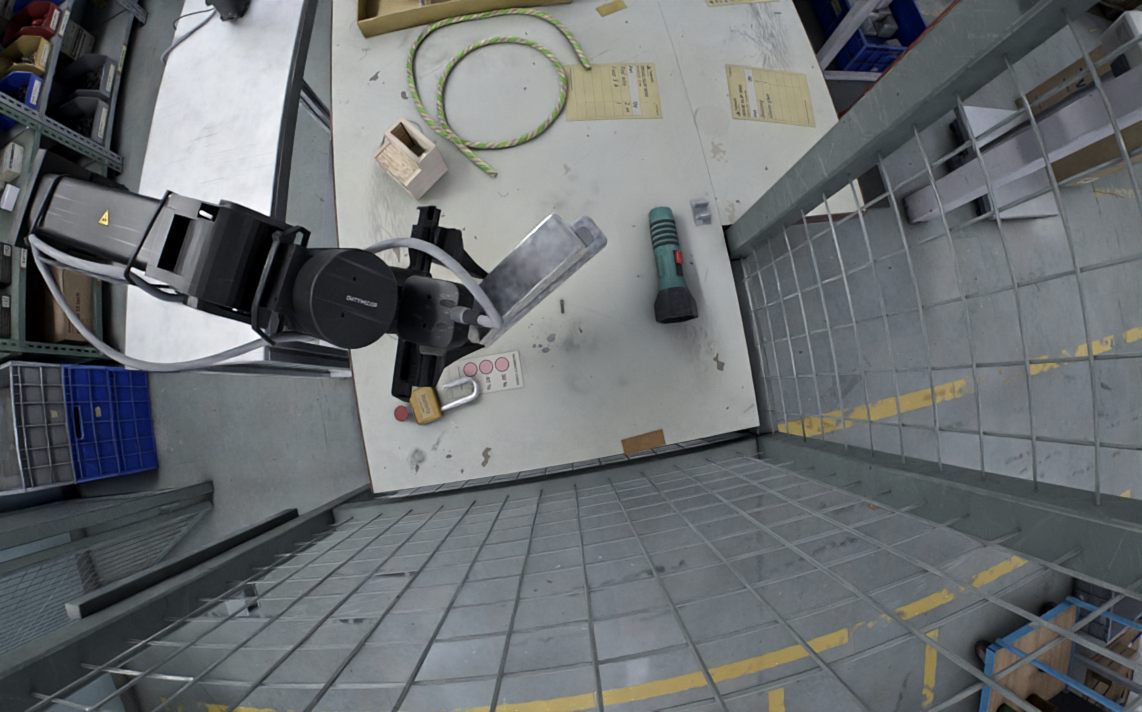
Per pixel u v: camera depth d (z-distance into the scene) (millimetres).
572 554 1551
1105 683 1233
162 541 1540
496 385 669
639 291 676
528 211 679
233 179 671
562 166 682
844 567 1552
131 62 1615
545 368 672
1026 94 1546
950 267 1594
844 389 1574
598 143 683
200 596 378
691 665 1538
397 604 1541
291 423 1561
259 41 681
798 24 695
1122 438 1574
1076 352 1586
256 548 491
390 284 301
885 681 1534
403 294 335
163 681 1516
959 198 1306
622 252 678
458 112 684
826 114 688
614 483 676
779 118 686
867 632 1543
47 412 1059
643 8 693
